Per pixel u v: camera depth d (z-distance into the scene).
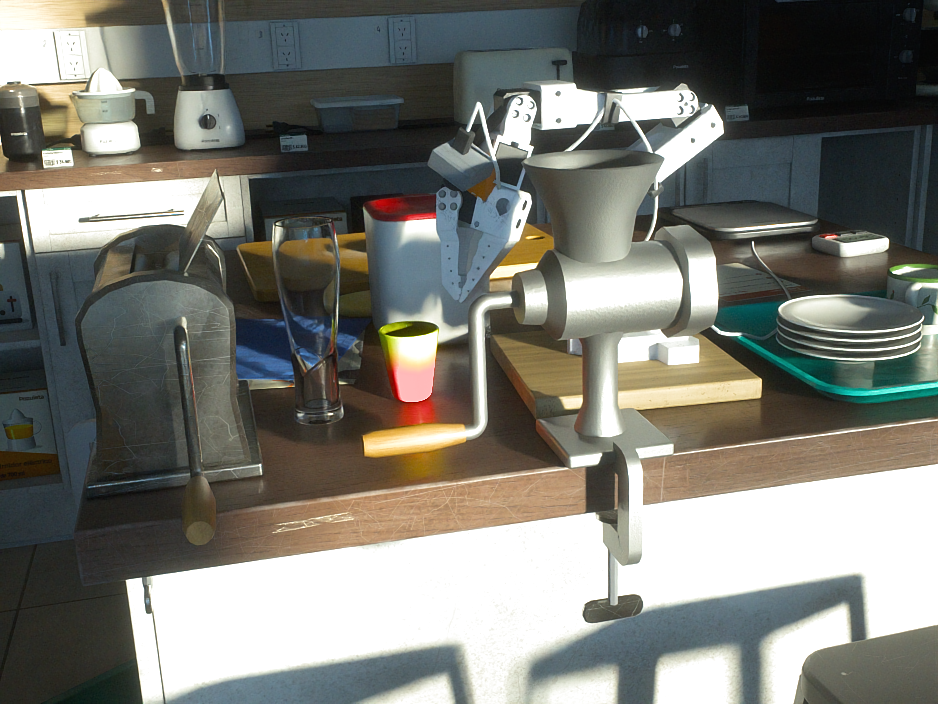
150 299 0.743
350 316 1.192
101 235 2.530
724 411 0.886
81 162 2.519
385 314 1.066
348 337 1.111
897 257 1.355
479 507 0.789
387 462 0.814
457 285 0.913
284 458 0.829
